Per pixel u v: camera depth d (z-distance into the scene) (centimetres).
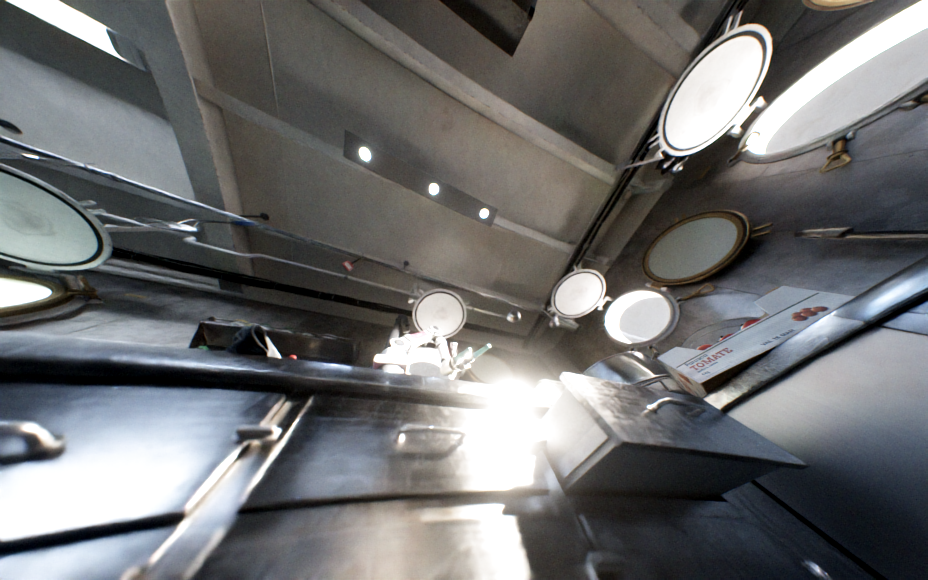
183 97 110.9
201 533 25.2
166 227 89.1
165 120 129.1
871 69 165.7
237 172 141.7
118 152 133.6
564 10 129.2
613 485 45.0
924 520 50.9
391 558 26.2
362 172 149.1
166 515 24.9
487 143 151.2
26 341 34.1
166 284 143.1
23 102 124.2
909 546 51.7
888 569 52.9
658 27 129.8
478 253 189.6
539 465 43.3
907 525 51.9
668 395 56.0
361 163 127.1
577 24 132.4
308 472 30.6
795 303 68.1
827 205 101.0
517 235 186.7
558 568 30.8
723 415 56.1
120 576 21.7
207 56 119.7
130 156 134.6
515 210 176.0
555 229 189.2
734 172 129.0
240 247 154.3
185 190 143.5
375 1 117.9
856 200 96.3
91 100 124.6
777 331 67.0
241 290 156.5
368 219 163.6
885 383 55.1
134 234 152.1
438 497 36.4
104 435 29.2
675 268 135.9
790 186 110.6
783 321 67.4
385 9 119.3
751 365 68.2
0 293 103.8
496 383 148.3
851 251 93.8
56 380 34.5
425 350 167.9
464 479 36.2
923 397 52.3
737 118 127.4
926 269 53.5
